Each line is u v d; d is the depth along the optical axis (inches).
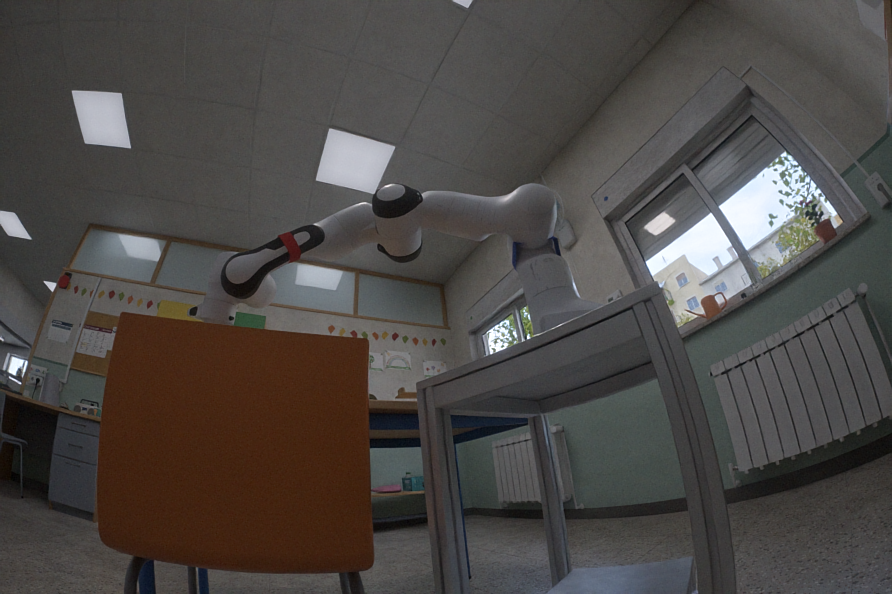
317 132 89.80
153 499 9.01
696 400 10.08
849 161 26.38
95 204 88.00
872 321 23.54
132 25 43.67
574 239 93.49
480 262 144.15
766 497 33.88
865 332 22.99
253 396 12.78
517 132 97.50
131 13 40.84
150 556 8.04
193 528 9.30
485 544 66.02
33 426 51.01
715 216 57.91
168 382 11.31
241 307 117.10
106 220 96.80
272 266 25.22
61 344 70.45
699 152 62.47
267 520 10.82
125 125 67.07
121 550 7.51
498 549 59.85
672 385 11.00
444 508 16.95
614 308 13.92
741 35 42.44
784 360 36.10
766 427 36.56
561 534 23.98
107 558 27.07
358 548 11.72
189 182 94.52
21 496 30.97
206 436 11.21
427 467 18.85
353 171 104.92
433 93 83.64
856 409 22.30
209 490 10.33
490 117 92.14
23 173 59.98
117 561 27.78
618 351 14.19
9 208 67.62
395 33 66.75
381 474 110.90
